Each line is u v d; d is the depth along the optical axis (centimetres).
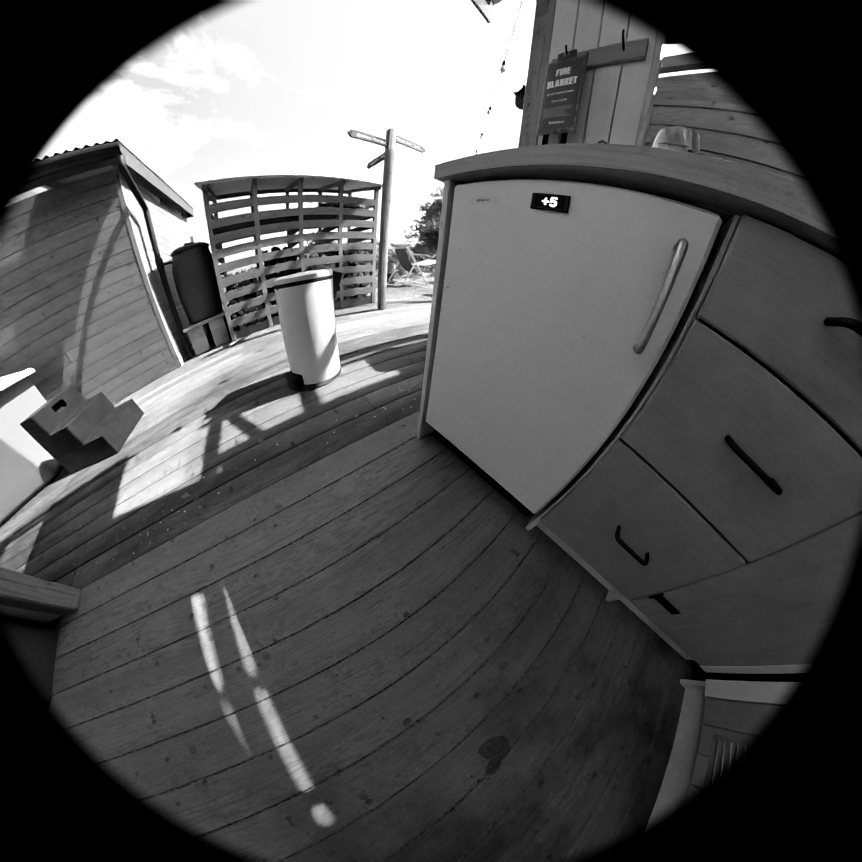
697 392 13.1
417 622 38.8
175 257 79.1
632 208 9.7
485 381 49.4
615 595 33.8
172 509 44.5
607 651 24.1
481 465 62.7
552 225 20.3
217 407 90.5
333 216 166.0
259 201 95.1
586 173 10.9
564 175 13.7
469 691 24.2
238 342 166.8
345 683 24.5
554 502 47.5
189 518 45.0
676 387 15.9
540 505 49.0
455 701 22.4
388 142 89.4
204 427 78.0
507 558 52.1
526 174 17.5
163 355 111.4
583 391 30.9
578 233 18.0
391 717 19.0
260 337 171.8
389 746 13.2
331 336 98.8
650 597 21.9
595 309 22.9
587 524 37.6
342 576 46.1
